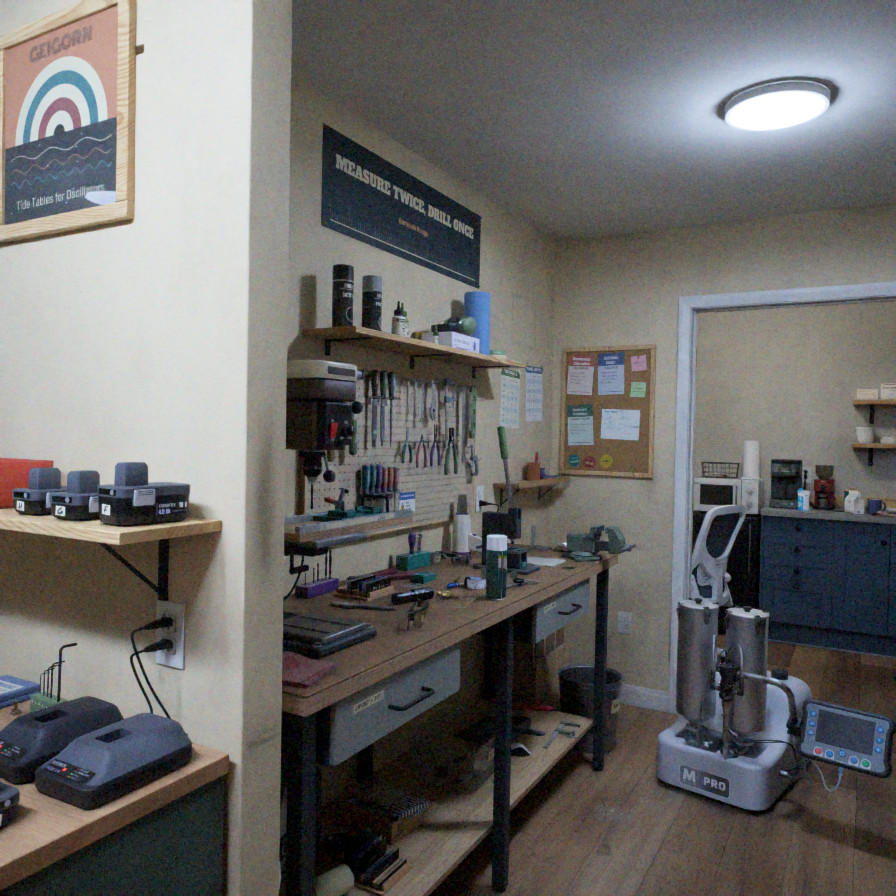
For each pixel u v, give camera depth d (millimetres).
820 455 5457
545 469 3952
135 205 1360
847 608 4879
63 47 1444
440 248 3000
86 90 1411
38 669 1515
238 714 1242
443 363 3047
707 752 2868
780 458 5590
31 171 1498
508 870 2392
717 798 2829
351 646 1714
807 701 2679
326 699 1442
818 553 4960
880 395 5268
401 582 2450
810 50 2018
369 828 2094
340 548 2480
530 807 2798
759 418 5660
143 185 1349
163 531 1153
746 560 5184
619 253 3904
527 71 2166
